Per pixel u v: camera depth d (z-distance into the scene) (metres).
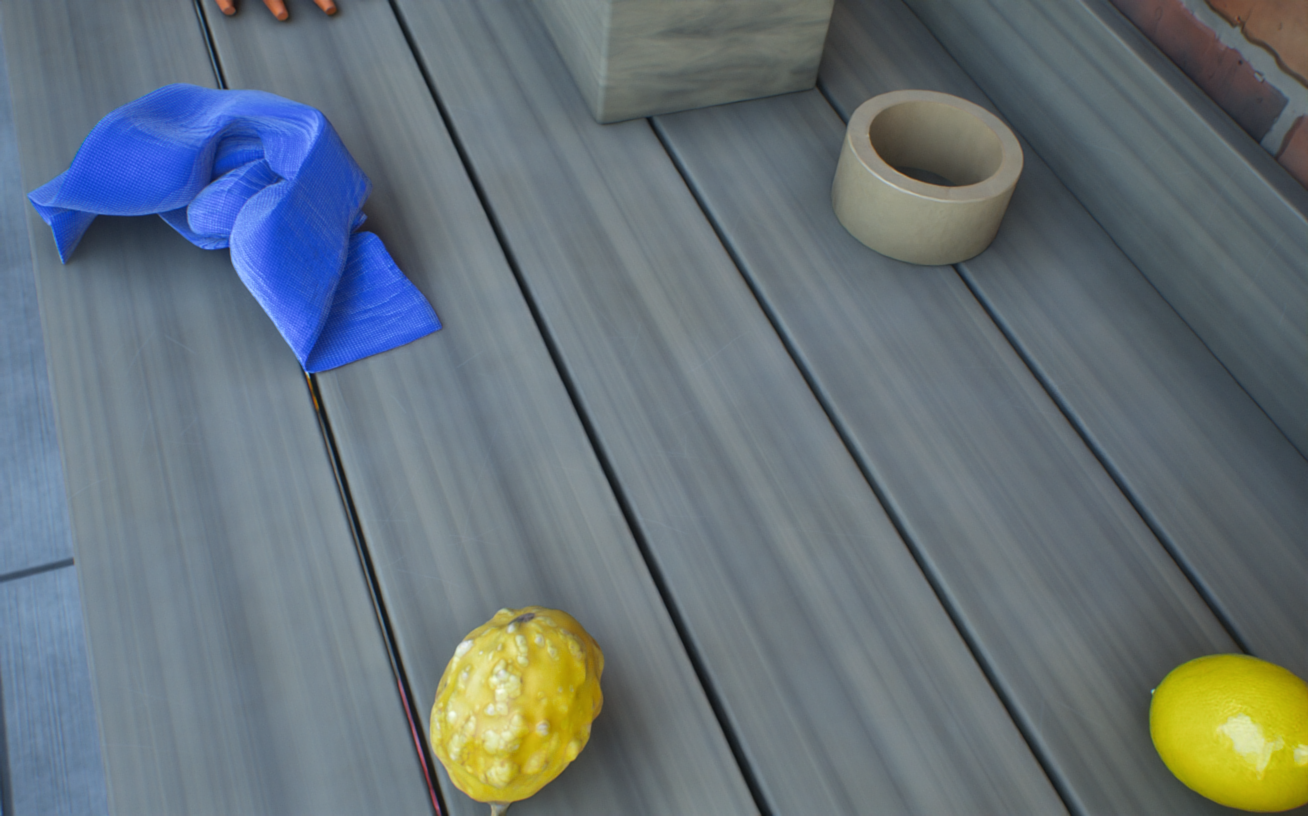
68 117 0.726
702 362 0.650
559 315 0.662
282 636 0.528
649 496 0.592
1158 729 0.506
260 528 0.561
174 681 0.511
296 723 0.504
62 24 0.781
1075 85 0.740
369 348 0.632
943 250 0.704
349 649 0.527
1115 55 0.704
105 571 0.540
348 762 0.496
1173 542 0.604
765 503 0.596
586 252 0.694
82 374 0.607
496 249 0.689
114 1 0.801
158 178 0.630
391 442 0.598
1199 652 0.565
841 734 0.524
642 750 0.511
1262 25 0.634
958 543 0.592
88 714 1.398
